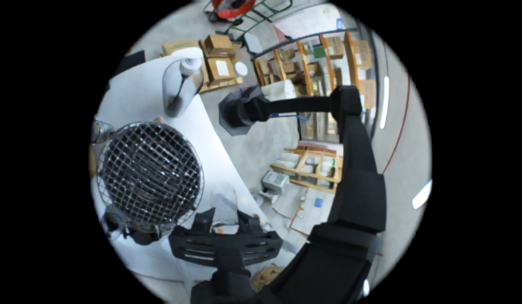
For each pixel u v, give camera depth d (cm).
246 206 59.0
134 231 10.7
